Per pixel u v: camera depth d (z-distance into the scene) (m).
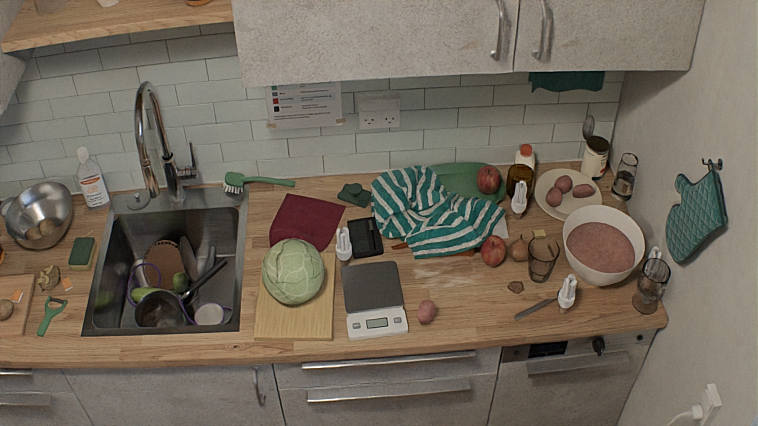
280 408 1.939
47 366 1.722
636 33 1.494
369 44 1.479
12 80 1.556
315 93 1.964
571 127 2.106
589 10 1.452
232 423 1.981
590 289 1.851
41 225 1.942
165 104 1.945
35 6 1.586
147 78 1.883
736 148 1.378
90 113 1.938
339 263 1.929
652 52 1.529
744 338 1.368
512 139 2.122
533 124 2.093
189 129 2.010
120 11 1.531
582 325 1.774
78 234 2.012
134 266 2.169
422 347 1.749
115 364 1.725
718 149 1.461
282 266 1.736
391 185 2.015
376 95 1.980
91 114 1.941
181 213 2.081
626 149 2.031
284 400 1.913
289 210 2.062
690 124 1.594
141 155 1.733
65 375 1.804
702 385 1.571
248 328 1.788
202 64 1.872
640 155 1.926
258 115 1.999
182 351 1.739
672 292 1.749
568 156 2.181
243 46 1.457
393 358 1.774
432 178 2.108
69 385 1.826
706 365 1.551
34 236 1.947
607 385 2.003
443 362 1.784
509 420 2.078
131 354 1.731
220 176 2.134
